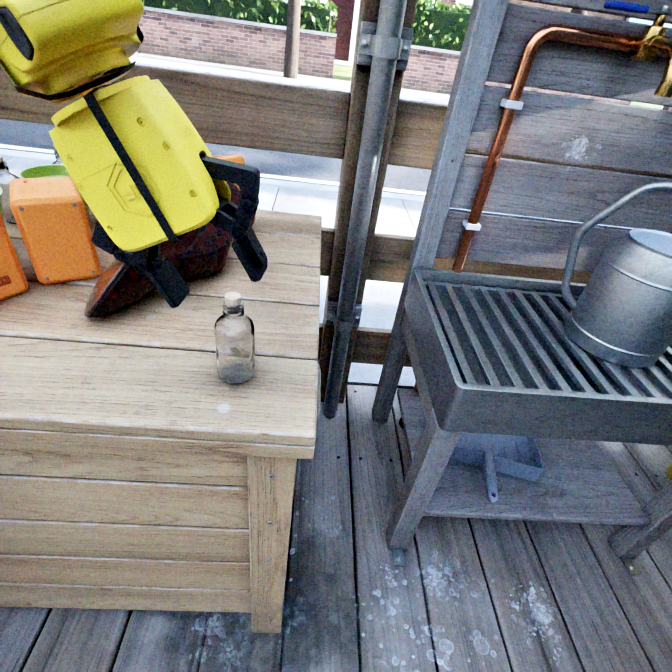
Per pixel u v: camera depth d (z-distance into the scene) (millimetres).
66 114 266
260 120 801
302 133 816
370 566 875
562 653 785
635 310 657
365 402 1266
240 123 803
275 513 498
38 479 476
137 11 226
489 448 978
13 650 698
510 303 850
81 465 460
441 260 993
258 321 526
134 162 289
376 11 674
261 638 751
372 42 665
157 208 305
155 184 297
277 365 462
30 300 507
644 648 809
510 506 861
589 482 935
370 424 1196
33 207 478
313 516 950
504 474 926
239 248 333
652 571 936
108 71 279
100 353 445
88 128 279
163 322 502
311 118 800
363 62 698
